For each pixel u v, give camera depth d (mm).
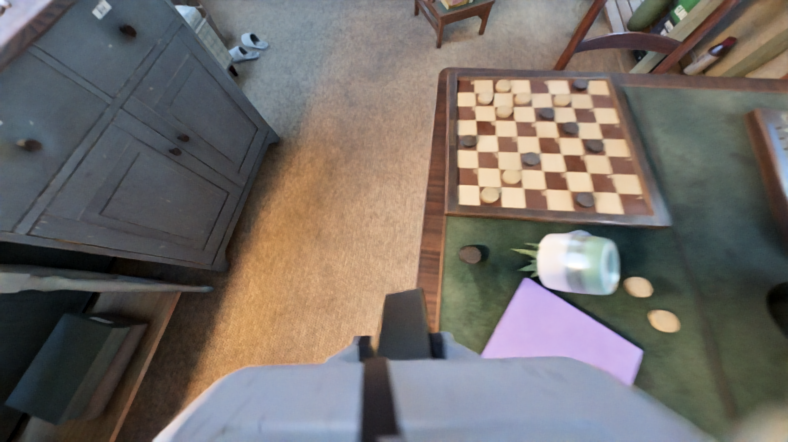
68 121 571
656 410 73
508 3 1725
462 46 1591
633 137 392
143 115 721
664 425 67
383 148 1326
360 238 1139
